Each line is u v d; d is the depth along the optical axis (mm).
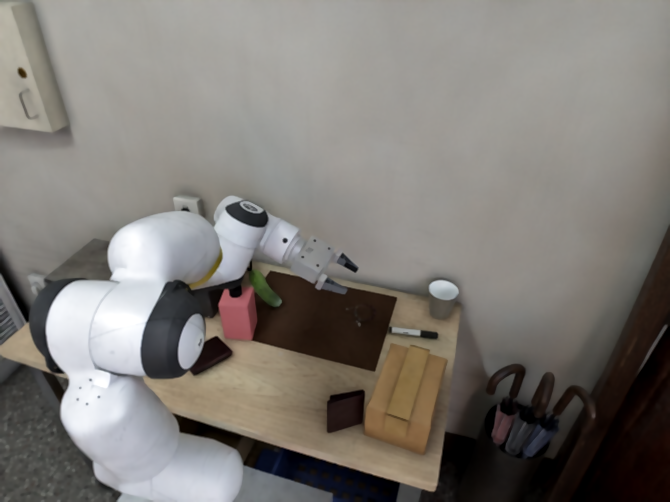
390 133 1152
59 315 530
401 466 970
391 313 1345
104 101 1356
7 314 2024
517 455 1340
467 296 1367
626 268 1165
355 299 1392
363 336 1270
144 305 532
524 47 955
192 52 1184
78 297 539
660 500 1058
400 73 1062
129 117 1362
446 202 1214
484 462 1426
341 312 1345
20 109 1374
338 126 1182
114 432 530
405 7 979
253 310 1248
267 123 1238
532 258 1231
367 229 1337
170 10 1136
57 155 1542
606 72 934
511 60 976
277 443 1027
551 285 1260
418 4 968
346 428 1041
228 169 1363
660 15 851
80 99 1378
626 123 977
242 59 1155
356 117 1154
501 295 1329
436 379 1022
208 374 1156
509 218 1186
